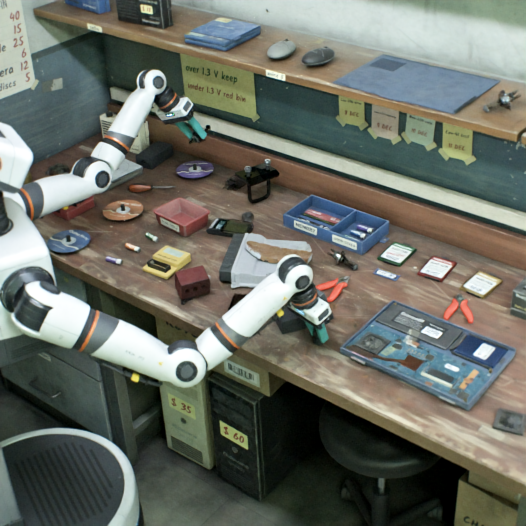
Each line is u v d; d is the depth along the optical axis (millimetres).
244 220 2545
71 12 2643
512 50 2068
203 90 2775
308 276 1893
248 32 2377
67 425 2948
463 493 2313
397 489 2671
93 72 2991
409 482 2693
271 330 2116
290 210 2520
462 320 2126
